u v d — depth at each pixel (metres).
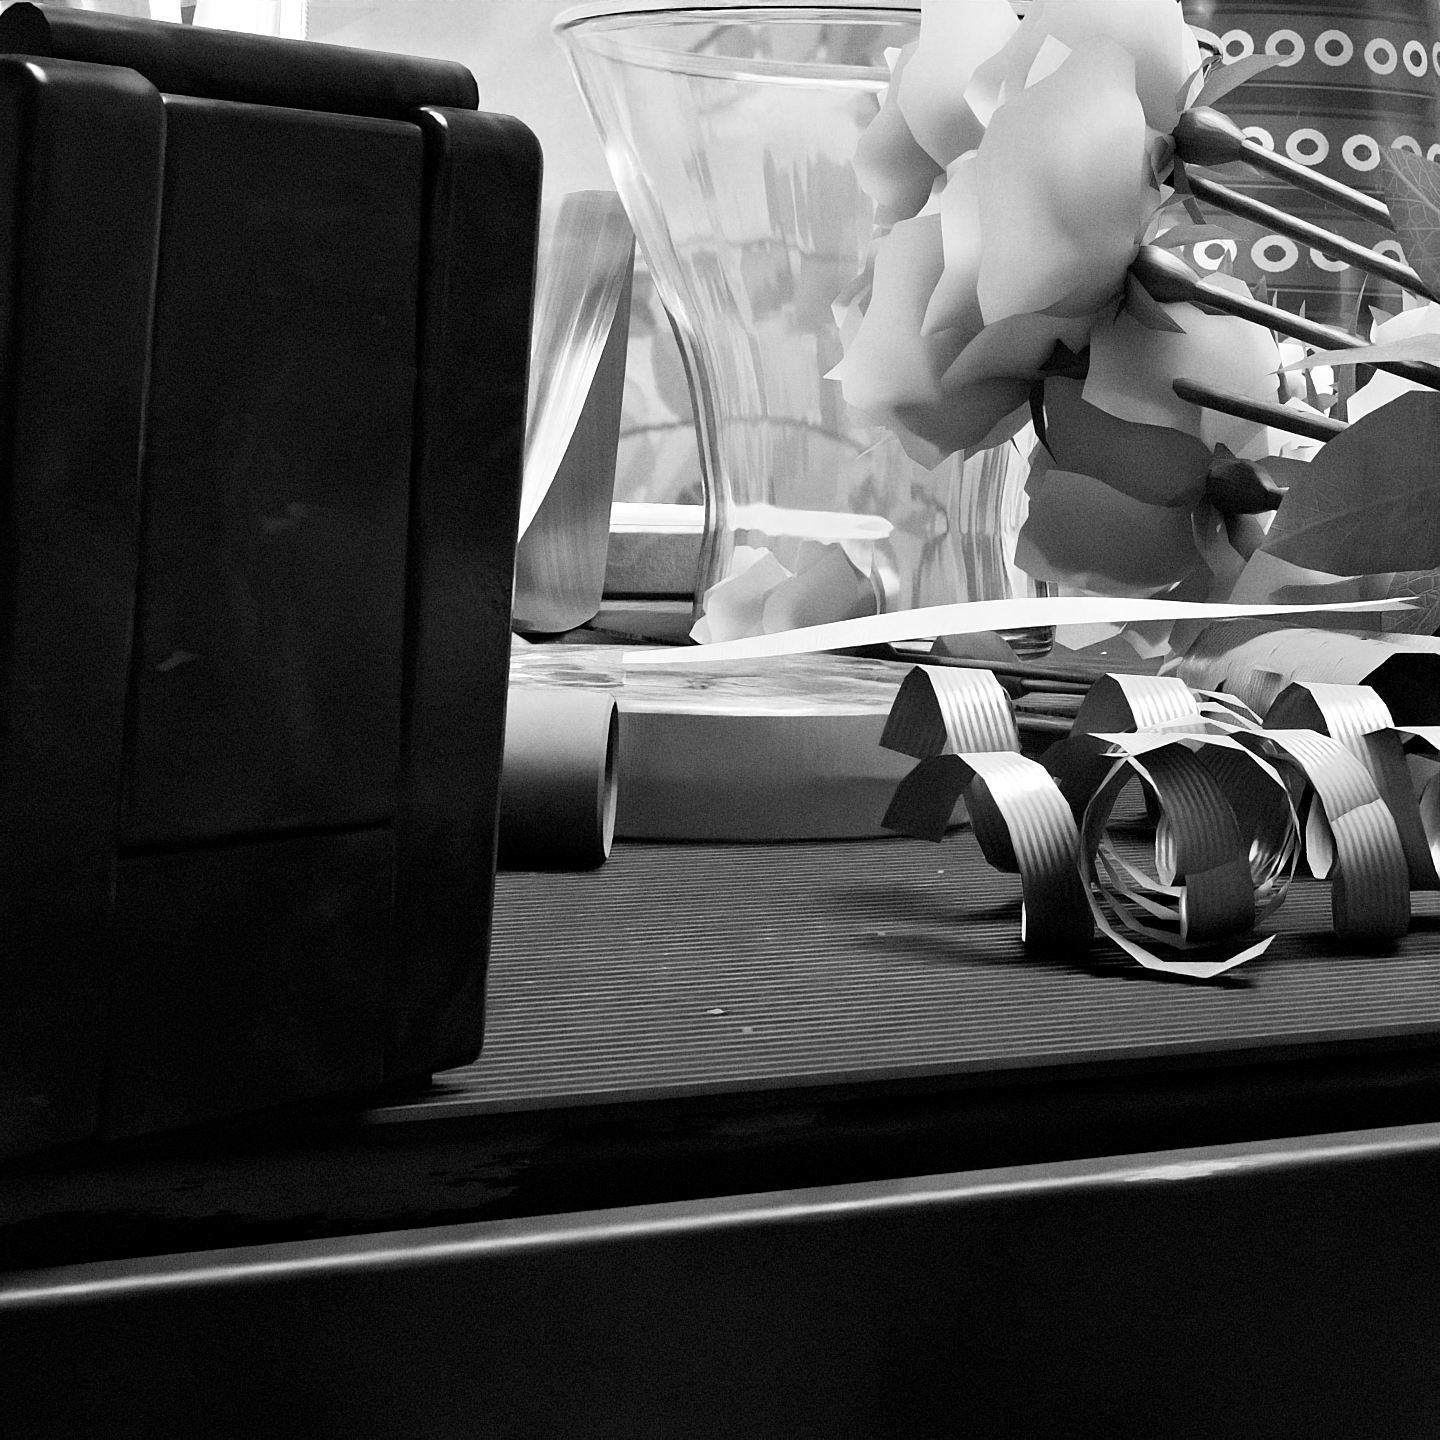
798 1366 0.360
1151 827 0.604
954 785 0.481
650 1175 0.377
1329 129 1.257
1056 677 0.730
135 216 0.322
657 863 0.537
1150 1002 0.437
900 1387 0.366
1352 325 1.077
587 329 0.966
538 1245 0.344
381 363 0.352
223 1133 0.348
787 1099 0.383
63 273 0.315
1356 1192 0.399
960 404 0.717
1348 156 1.257
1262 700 0.570
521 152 0.365
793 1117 0.388
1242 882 0.472
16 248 0.313
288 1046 0.345
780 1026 0.411
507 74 1.281
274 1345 0.329
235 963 0.339
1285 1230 0.393
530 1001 0.421
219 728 0.335
